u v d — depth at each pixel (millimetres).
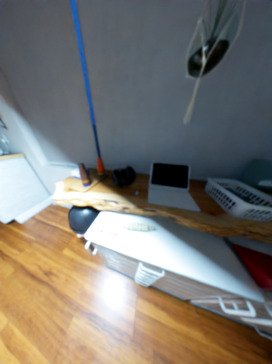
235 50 319
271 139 418
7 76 629
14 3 412
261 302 202
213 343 415
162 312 502
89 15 372
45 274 646
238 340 420
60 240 881
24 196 1047
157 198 451
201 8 293
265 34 285
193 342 419
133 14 340
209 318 480
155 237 355
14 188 951
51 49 474
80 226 521
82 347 408
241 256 279
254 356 384
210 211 376
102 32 390
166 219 436
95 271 672
